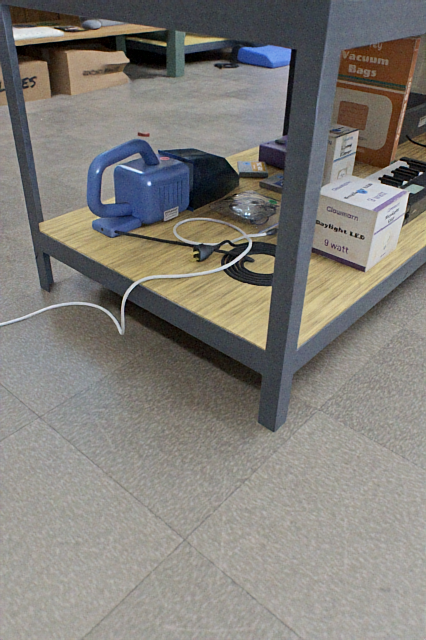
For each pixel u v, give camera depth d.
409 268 0.996
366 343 0.994
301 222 0.611
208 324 0.801
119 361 0.932
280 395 0.765
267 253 0.968
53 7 0.738
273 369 0.746
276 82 2.890
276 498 0.709
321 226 0.946
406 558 0.644
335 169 1.148
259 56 3.220
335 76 0.542
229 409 0.843
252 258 0.934
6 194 1.525
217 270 0.909
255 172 1.284
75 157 1.802
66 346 0.962
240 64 3.300
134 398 0.857
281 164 1.331
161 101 2.472
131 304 1.080
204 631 0.569
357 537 0.665
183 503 0.699
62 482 0.721
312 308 0.831
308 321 0.802
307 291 0.872
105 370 0.911
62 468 0.740
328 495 0.715
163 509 0.691
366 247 0.904
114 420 0.817
